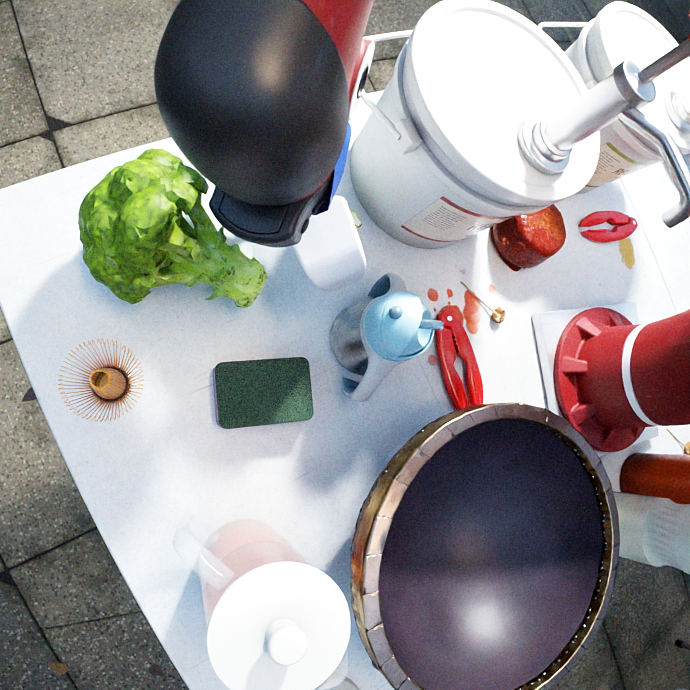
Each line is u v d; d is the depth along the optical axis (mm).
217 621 286
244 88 172
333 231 374
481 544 525
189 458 453
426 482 502
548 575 490
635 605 1602
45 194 436
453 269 594
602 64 495
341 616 315
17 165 1078
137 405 442
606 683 1509
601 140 560
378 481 392
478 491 527
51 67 1135
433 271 583
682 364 471
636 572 1621
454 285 591
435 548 515
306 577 310
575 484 479
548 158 405
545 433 458
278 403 459
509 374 603
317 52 180
